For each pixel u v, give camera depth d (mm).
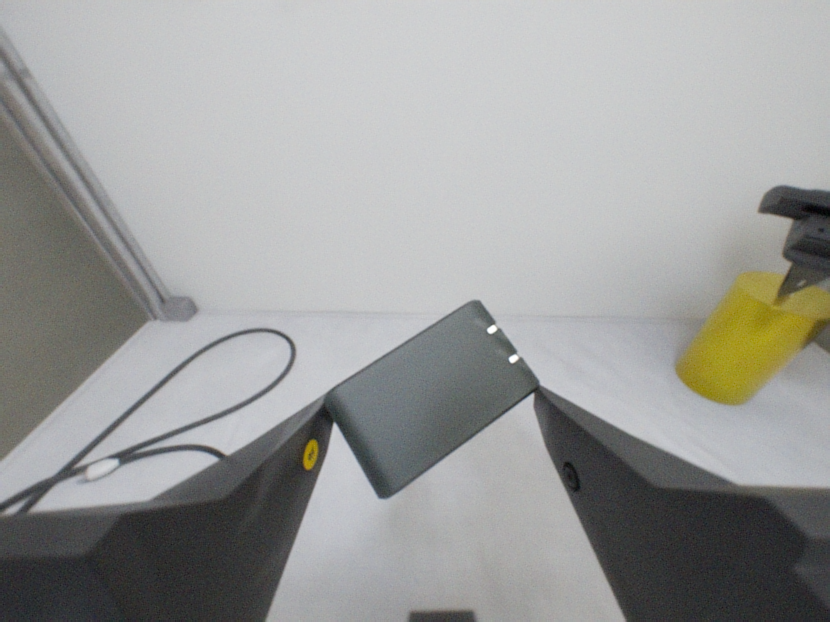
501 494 290
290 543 92
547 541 262
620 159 337
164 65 303
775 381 381
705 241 390
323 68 299
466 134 329
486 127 324
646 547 70
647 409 354
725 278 421
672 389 374
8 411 598
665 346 426
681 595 62
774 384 377
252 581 76
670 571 64
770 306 288
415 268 432
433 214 384
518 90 303
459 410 105
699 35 274
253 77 306
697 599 59
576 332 448
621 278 428
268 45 290
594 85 299
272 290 466
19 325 612
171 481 302
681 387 376
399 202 376
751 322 303
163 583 54
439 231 397
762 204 217
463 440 102
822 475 299
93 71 309
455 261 423
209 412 358
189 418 352
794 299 295
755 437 328
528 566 250
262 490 79
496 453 318
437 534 267
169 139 344
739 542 50
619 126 318
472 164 347
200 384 387
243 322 472
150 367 409
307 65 298
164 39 291
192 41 291
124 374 400
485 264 424
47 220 655
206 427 344
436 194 369
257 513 78
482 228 392
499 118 319
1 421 588
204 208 391
